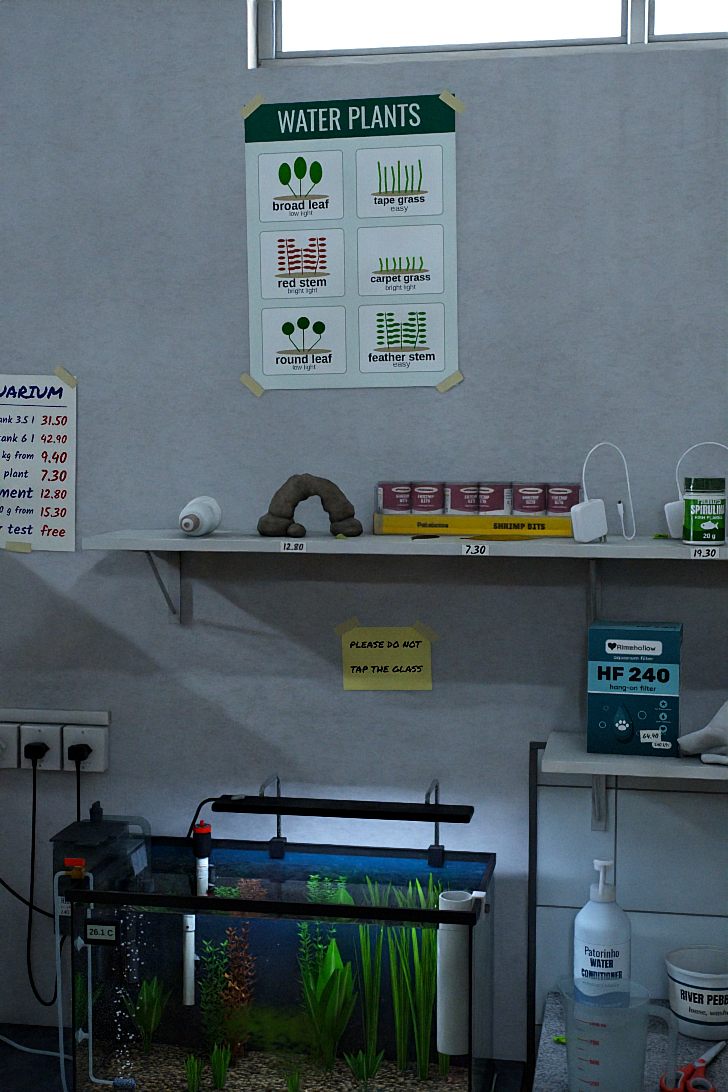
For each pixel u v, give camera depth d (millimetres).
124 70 2478
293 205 2445
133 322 2510
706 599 2381
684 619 2389
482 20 2437
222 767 2544
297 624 2502
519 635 2438
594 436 2391
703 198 2333
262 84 2440
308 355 2460
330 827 2519
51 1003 2529
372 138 2414
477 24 2439
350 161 2423
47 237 2524
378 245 2426
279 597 2503
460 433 2428
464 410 2424
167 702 2552
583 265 2373
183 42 2457
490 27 2436
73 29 2488
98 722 2558
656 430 2374
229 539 2289
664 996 2436
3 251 2540
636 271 2360
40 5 2495
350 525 2339
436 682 2468
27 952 2567
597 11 2405
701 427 2361
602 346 2378
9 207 2532
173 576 2521
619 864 2432
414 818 2254
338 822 2516
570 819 2440
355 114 2415
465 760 2470
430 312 2419
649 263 2355
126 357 2517
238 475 2499
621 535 2379
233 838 2551
